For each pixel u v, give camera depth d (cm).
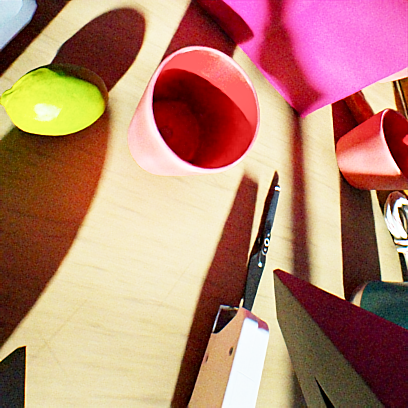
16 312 17.9
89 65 28.8
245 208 30.5
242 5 39.5
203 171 20.4
